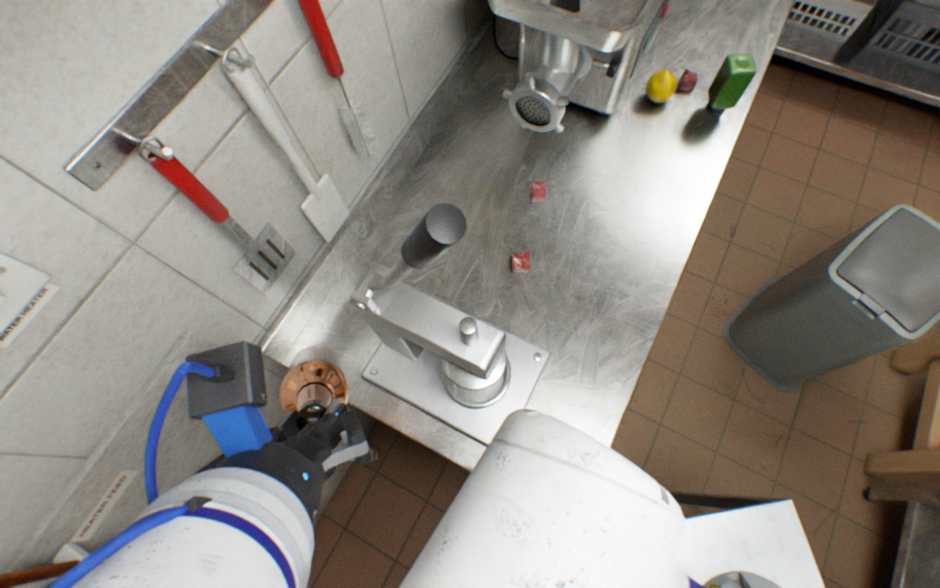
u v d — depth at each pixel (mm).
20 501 561
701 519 873
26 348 490
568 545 197
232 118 597
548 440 219
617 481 205
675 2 1230
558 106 876
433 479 1675
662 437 1697
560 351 910
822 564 1538
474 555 205
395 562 1586
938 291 1232
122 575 197
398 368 888
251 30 567
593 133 1091
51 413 548
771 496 1615
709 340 1817
